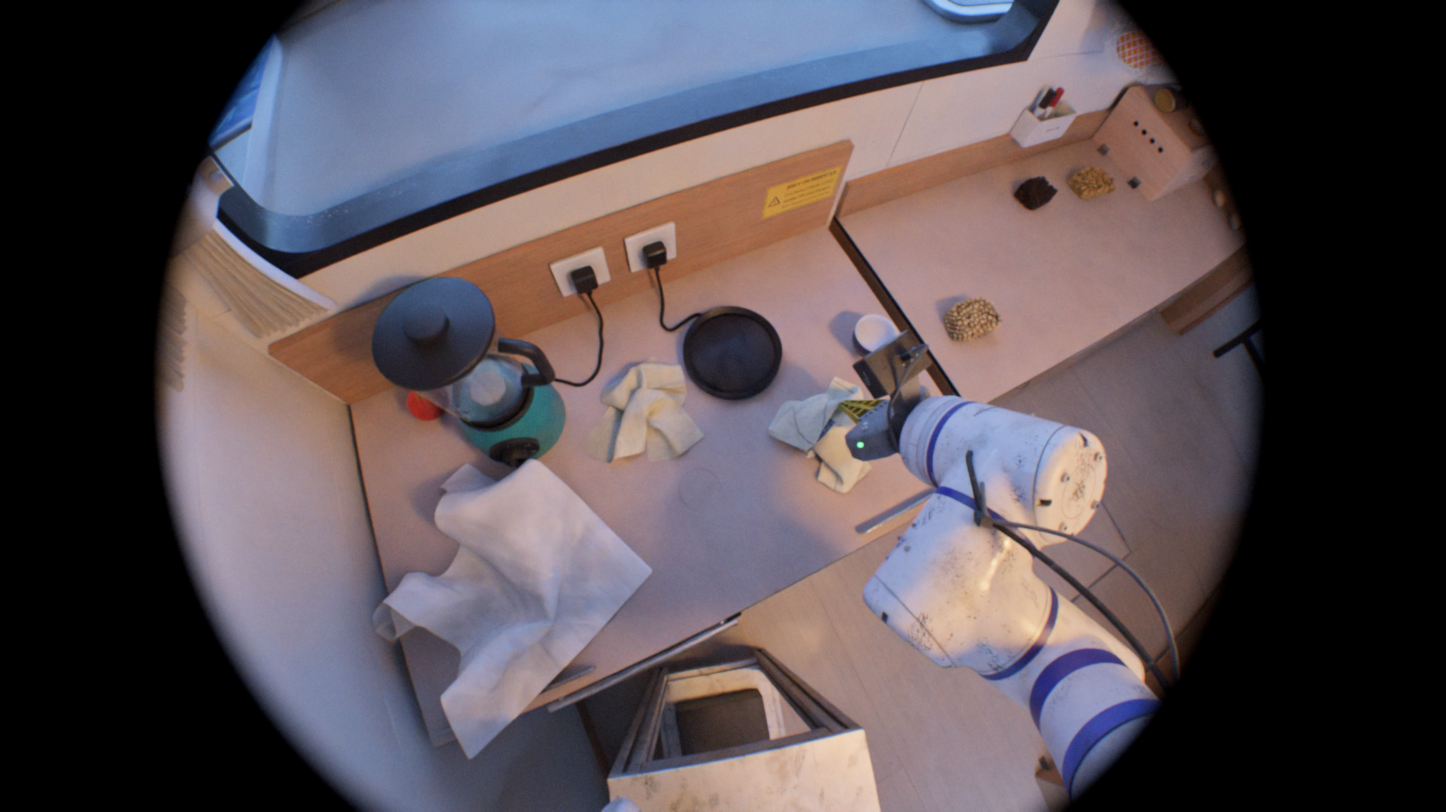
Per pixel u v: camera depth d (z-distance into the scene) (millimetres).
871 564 1565
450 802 583
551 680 620
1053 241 985
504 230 649
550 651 637
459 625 638
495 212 616
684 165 692
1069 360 1337
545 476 671
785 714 1381
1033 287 932
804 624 1486
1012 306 911
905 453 502
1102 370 1889
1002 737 1354
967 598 362
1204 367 1923
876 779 1309
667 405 788
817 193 860
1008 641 352
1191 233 1034
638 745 690
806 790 565
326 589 564
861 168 884
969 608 361
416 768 558
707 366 818
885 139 837
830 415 684
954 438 442
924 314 894
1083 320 907
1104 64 886
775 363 823
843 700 1399
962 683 1421
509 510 620
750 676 1293
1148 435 1779
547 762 957
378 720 539
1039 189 996
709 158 702
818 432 700
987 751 1338
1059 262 962
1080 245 986
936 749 1343
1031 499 363
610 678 778
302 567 537
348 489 712
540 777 890
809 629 1480
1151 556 1586
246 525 469
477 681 534
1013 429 401
